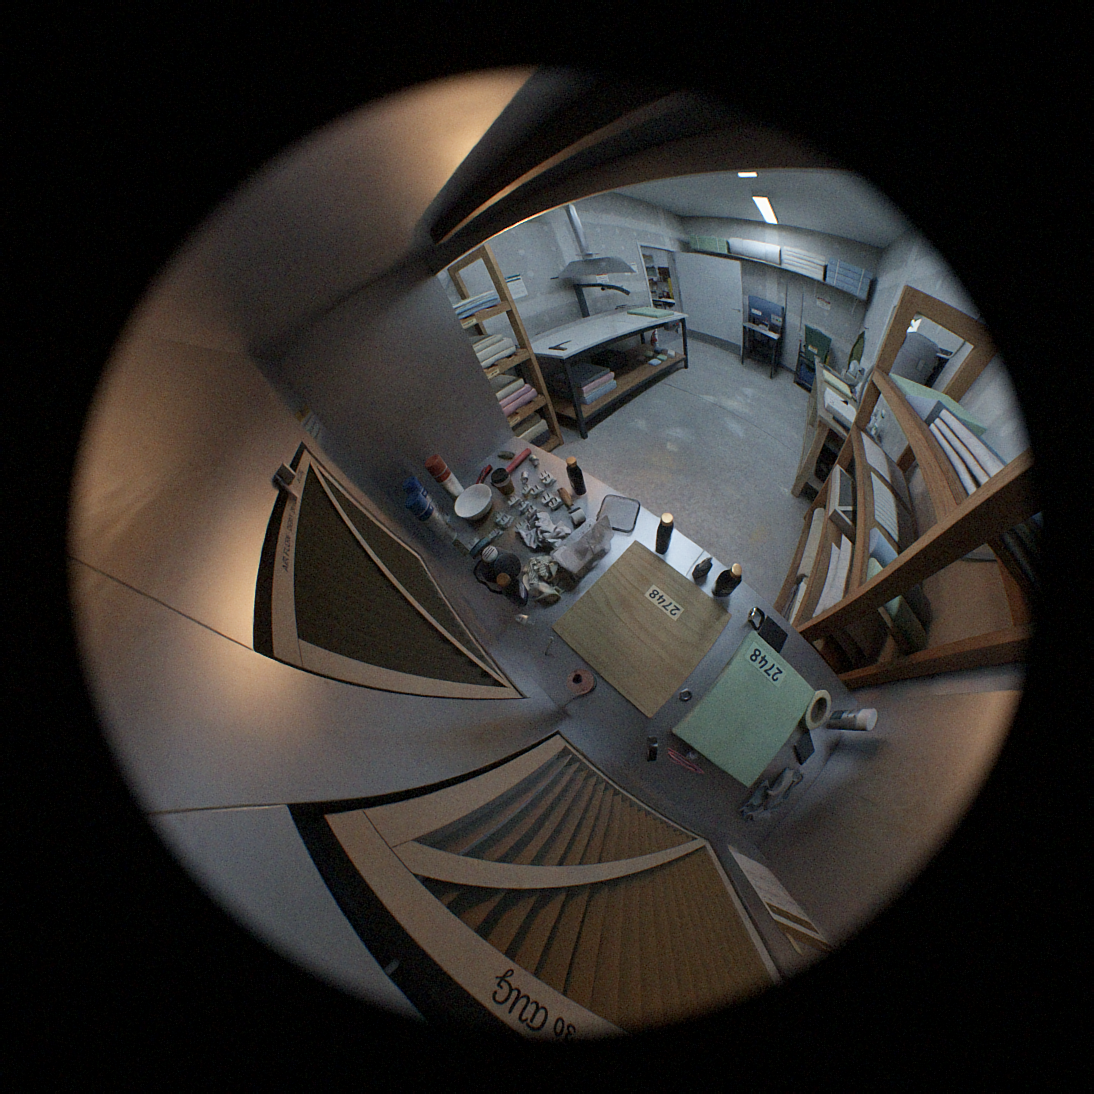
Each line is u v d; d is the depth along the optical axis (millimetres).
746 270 1215
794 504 1492
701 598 644
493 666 525
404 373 646
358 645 222
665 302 2897
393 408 706
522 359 1515
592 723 580
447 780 142
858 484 478
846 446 685
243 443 105
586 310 1944
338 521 354
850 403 790
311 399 438
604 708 593
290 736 52
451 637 460
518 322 1270
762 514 1553
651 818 271
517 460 1037
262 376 155
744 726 417
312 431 399
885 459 361
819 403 863
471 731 238
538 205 113
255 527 113
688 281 2027
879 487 362
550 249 1182
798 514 1447
